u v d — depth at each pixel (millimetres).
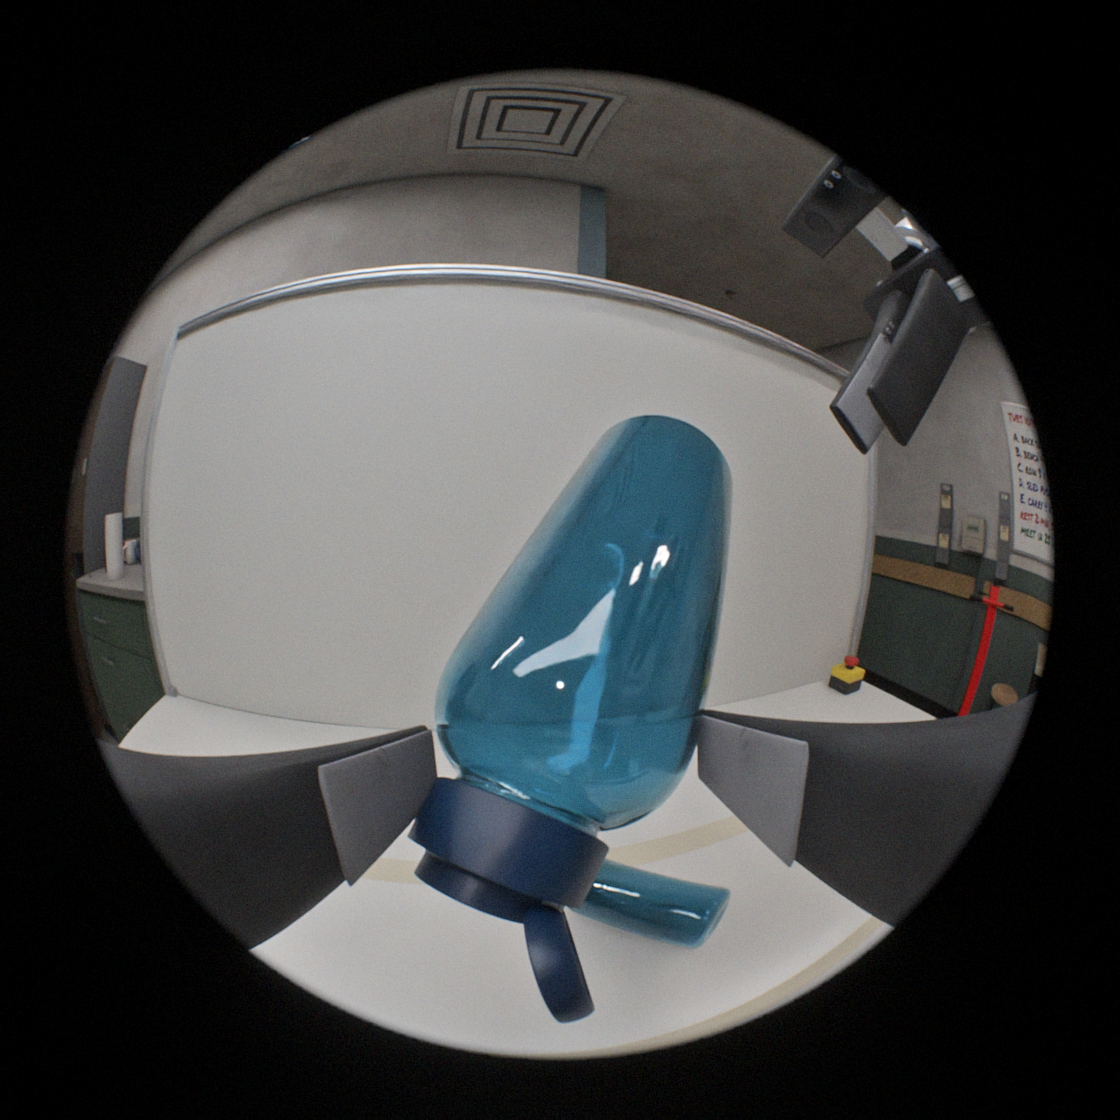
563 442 608
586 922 271
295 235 970
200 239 575
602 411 613
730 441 672
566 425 605
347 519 552
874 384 76
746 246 1527
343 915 220
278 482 514
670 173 1034
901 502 2055
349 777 52
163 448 426
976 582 1352
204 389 438
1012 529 970
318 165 637
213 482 478
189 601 491
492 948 228
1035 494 629
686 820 430
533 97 508
